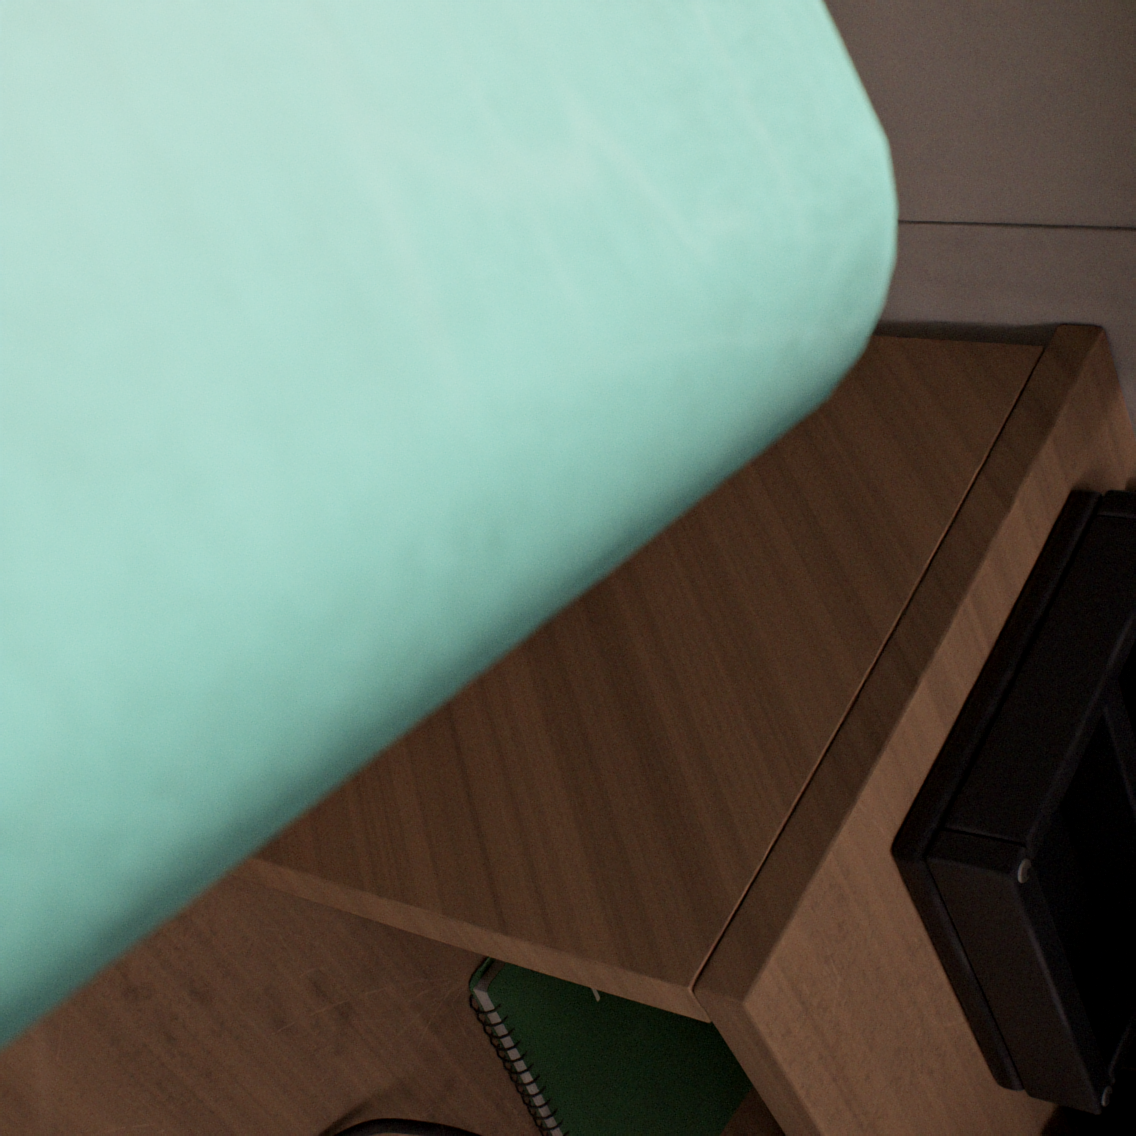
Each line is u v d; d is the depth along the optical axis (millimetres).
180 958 677
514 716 610
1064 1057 587
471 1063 813
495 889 561
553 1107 842
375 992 760
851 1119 552
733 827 541
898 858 545
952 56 577
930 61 583
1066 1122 690
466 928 558
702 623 605
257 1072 713
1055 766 541
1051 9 544
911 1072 579
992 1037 602
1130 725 578
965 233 631
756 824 538
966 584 570
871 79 602
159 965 670
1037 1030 582
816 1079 531
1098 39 543
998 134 591
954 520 592
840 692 561
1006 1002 578
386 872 583
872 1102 561
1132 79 547
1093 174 583
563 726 598
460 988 801
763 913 515
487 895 560
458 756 607
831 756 545
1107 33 539
